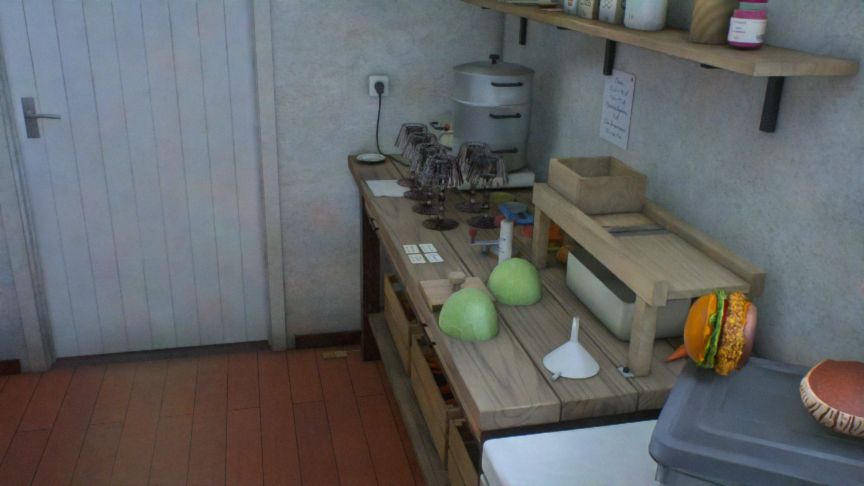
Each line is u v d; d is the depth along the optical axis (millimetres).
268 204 3031
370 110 3000
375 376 3093
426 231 2199
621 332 1596
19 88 2762
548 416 1388
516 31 2864
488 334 1593
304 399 2924
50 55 2746
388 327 3016
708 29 1456
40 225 2950
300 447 2644
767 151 1514
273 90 2877
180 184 3014
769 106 1470
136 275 3105
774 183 1500
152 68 2838
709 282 1426
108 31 2760
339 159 3043
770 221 1518
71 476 2473
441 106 3059
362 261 3039
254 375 3079
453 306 1604
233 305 3246
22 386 2963
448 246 2092
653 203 1797
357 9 2853
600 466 1196
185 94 2897
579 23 1858
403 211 2361
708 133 1705
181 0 2778
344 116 2985
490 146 2484
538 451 1228
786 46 1443
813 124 1387
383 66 2950
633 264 1445
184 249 3111
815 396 960
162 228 3060
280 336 3248
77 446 2620
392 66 2958
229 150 3010
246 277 3215
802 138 1416
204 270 3162
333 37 2869
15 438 2654
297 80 2896
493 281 1784
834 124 1337
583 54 2310
